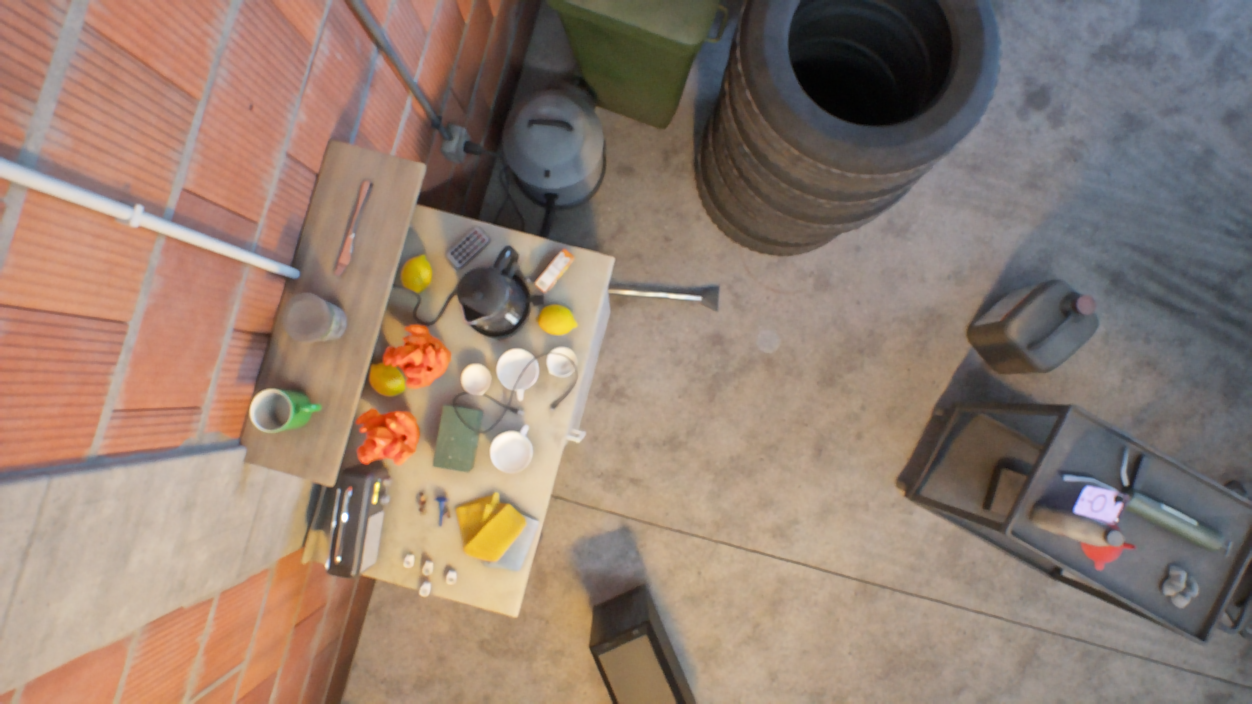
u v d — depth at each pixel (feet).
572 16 6.861
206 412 4.248
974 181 9.363
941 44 6.504
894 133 5.819
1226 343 9.264
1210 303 9.291
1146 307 9.284
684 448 9.158
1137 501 6.285
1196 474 6.398
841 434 9.177
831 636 9.040
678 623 9.040
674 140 9.372
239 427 4.685
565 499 9.119
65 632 3.443
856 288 9.279
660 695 7.404
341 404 4.724
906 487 8.849
